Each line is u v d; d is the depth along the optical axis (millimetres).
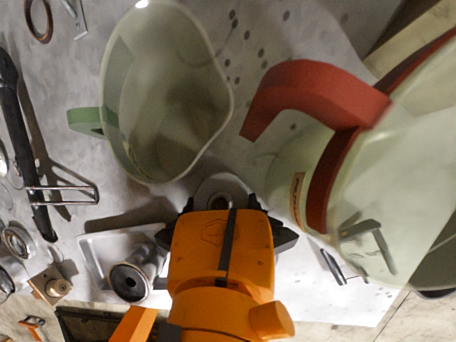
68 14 183
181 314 98
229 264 110
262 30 154
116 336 596
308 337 1330
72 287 443
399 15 126
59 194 310
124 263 222
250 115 118
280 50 157
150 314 730
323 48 149
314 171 97
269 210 227
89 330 2268
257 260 120
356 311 261
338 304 264
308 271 252
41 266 436
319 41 148
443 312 963
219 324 83
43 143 270
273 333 77
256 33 156
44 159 284
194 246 142
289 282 269
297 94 74
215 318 85
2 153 291
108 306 1875
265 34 155
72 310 2138
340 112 70
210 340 79
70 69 211
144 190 262
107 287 372
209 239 143
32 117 255
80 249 325
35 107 246
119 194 277
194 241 146
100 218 311
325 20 141
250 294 109
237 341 78
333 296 260
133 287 251
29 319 2589
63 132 253
